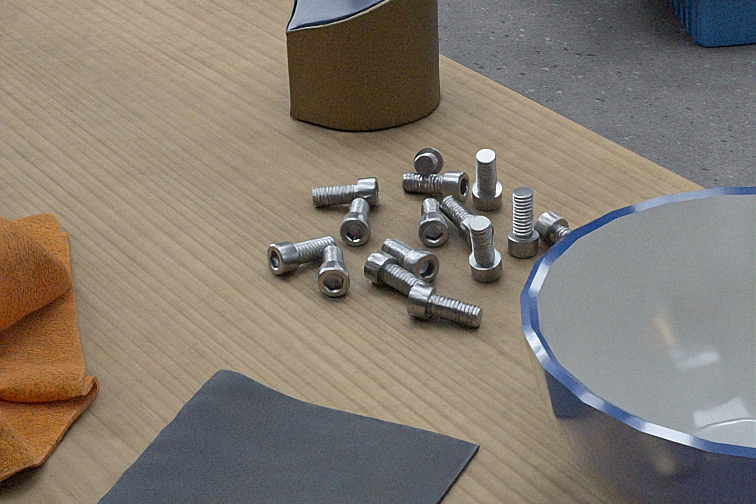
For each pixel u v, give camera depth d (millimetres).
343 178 779
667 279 615
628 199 755
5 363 660
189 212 759
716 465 495
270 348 670
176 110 841
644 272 610
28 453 605
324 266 696
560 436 547
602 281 600
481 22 2905
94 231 748
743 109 2611
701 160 2485
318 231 742
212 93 855
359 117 811
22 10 948
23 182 787
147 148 810
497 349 664
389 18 792
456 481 599
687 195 610
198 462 605
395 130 816
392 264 698
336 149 802
